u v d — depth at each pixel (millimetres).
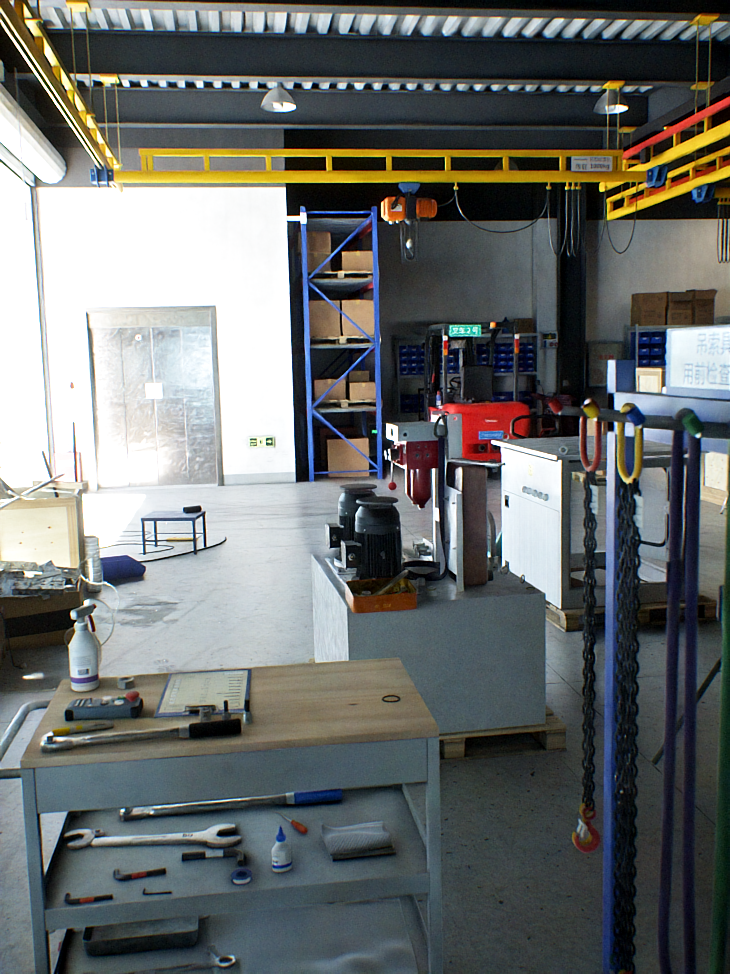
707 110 8550
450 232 16577
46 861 3361
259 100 12585
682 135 15069
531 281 16875
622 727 1673
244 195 12862
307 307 13211
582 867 3234
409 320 16677
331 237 15048
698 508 1387
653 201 12451
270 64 10501
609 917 1954
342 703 2432
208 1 8233
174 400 13313
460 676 4079
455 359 16435
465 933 2882
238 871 2361
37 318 12663
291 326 16243
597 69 10981
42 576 5928
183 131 12655
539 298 16679
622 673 1632
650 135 15001
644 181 10069
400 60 10679
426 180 9722
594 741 4275
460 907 3018
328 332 13588
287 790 2227
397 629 4002
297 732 2251
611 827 1925
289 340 13186
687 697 1421
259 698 2483
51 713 2414
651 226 17036
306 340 13267
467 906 3022
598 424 1706
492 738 4336
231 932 2590
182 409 13343
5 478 12870
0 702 4961
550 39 10777
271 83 12264
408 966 2414
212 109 12521
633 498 1568
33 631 5874
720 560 7864
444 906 3025
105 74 10195
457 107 12935
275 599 6945
